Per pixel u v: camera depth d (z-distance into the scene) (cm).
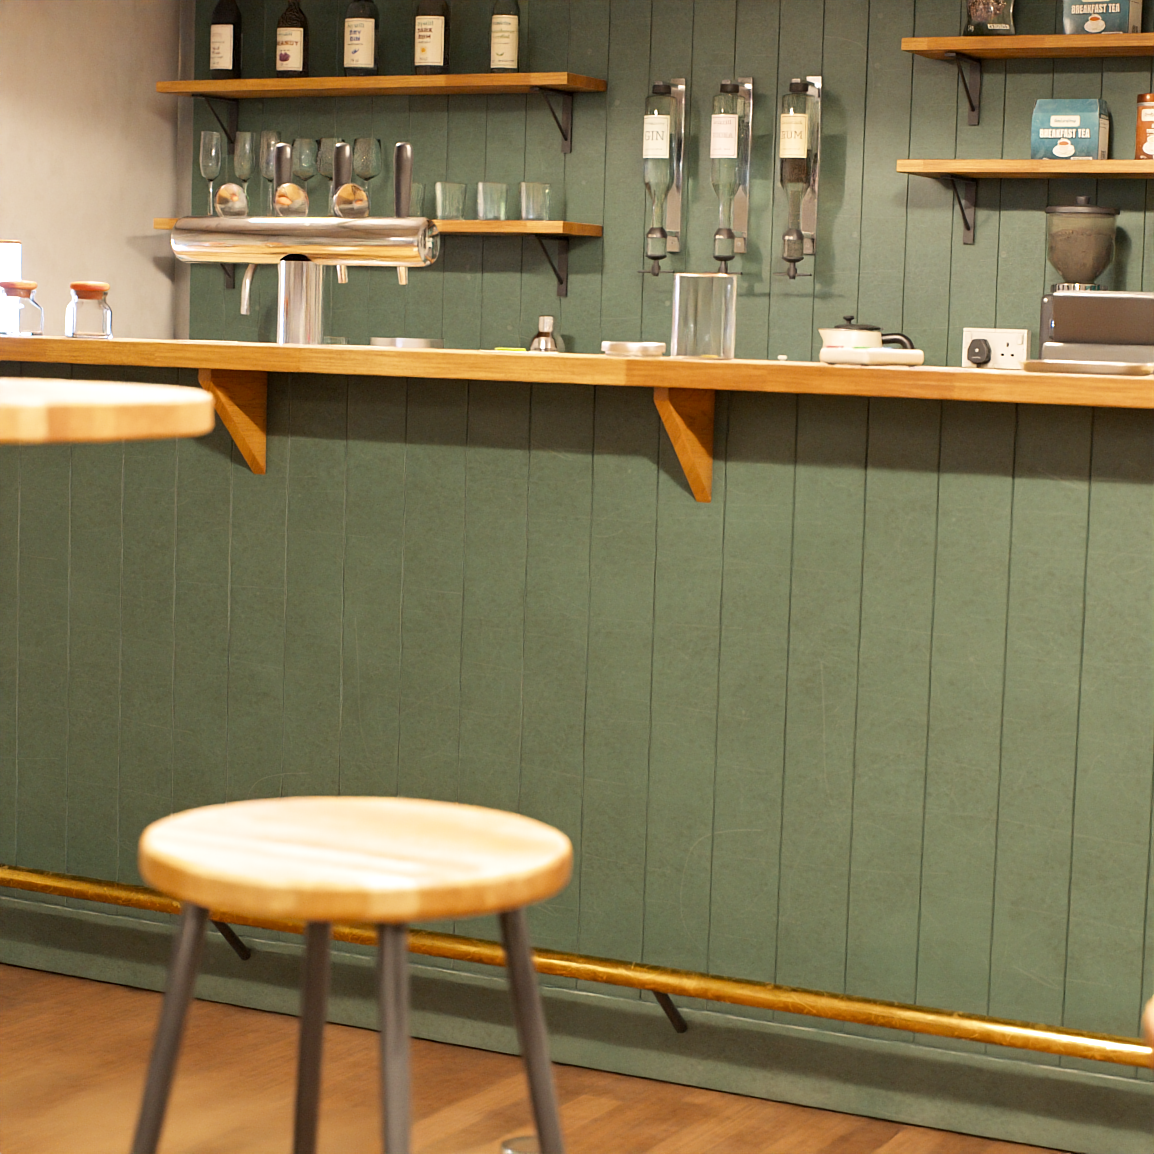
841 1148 367.1
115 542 438.7
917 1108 377.5
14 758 452.3
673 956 395.6
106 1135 362.8
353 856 191.2
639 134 622.1
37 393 206.8
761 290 610.4
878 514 375.2
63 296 659.0
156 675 436.8
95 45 662.0
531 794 405.0
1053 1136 368.2
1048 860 367.0
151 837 195.8
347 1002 422.1
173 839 195.3
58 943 449.0
